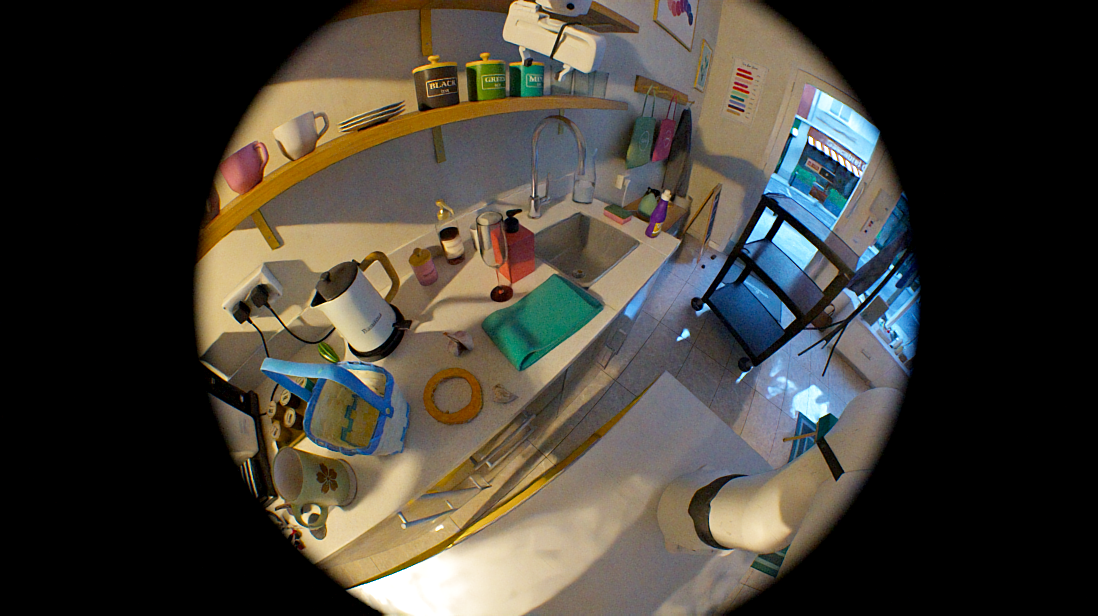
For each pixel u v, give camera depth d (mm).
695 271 2080
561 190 937
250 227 217
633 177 1376
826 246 690
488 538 260
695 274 2051
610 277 645
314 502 167
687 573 200
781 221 1247
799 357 1438
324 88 205
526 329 493
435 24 260
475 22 309
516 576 215
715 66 1234
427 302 556
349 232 430
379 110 240
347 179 362
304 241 343
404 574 178
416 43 271
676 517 251
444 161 521
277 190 164
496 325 480
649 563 228
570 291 572
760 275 1122
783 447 972
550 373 457
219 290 183
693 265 2139
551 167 831
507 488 935
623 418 421
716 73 1276
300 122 162
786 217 868
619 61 680
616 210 843
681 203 2181
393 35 224
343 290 324
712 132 1687
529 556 244
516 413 409
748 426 1116
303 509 179
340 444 250
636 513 297
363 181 395
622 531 276
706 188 2080
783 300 1000
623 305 582
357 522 210
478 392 407
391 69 279
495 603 172
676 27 687
